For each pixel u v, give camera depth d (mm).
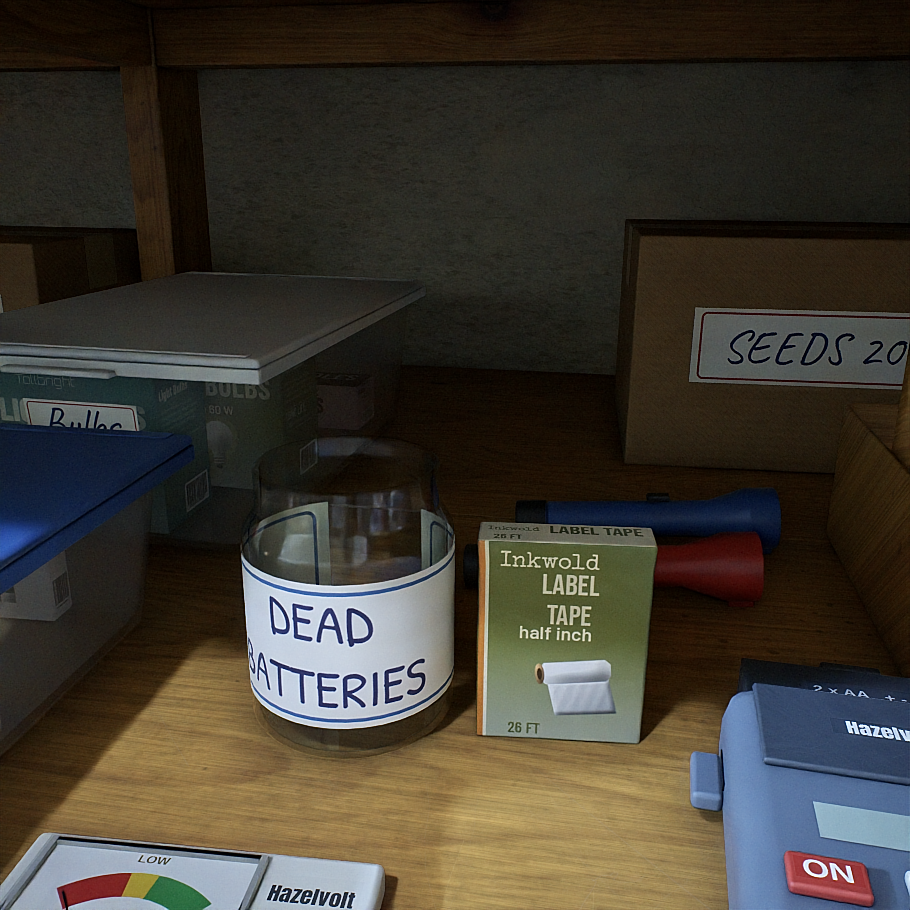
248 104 1017
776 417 686
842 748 301
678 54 745
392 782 345
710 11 731
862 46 719
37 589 450
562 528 356
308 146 1019
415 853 309
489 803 334
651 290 669
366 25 784
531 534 350
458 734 374
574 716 366
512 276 1020
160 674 416
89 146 1067
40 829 319
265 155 1031
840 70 897
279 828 320
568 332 1028
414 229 1025
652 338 680
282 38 800
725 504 542
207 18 807
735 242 651
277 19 796
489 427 813
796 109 915
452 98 974
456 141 987
